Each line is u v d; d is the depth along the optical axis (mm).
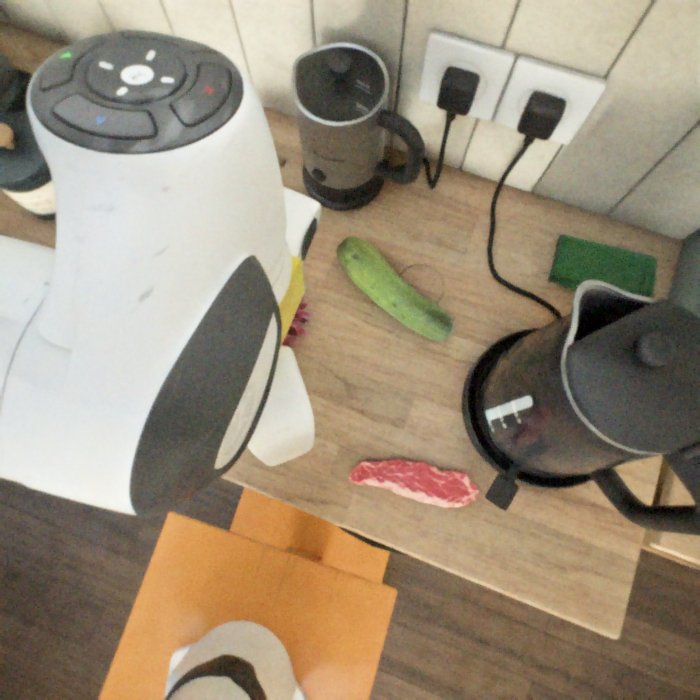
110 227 155
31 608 1368
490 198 633
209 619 665
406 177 553
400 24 473
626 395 349
